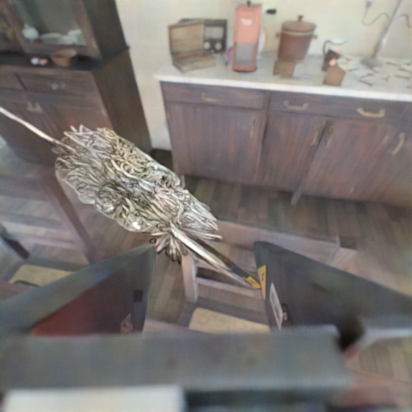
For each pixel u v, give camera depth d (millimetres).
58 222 742
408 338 1148
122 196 210
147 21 1437
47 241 836
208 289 1326
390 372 1061
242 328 789
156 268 1414
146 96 1829
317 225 1599
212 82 1149
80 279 70
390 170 1313
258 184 1627
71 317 53
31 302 53
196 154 1545
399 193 1418
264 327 790
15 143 1891
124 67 1548
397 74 1143
